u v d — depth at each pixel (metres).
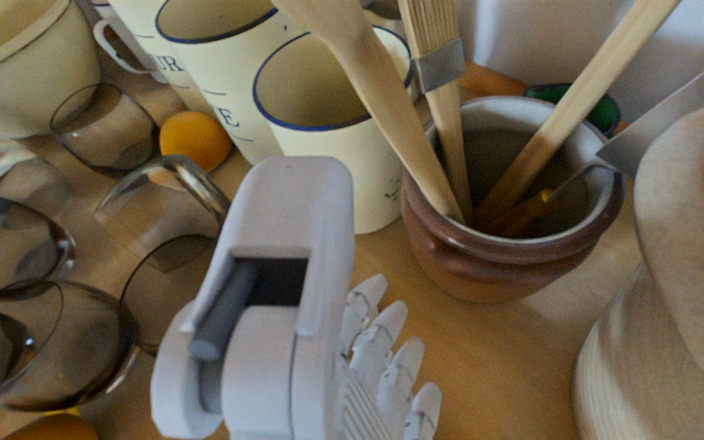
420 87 0.186
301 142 0.207
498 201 0.239
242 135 0.321
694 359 0.083
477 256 0.166
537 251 0.154
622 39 0.158
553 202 0.196
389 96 0.090
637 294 0.131
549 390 0.219
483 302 0.228
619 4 0.245
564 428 0.208
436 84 0.186
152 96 0.479
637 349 0.120
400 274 0.278
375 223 0.289
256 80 0.223
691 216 0.074
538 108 0.200
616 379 0.134
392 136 0.104
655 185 0.081
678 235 0.074
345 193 0.052
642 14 0.150
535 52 0.314
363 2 0.342
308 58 0.257
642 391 0.114
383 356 0.142
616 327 0.143
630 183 0.286
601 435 0.154
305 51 0.252
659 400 0.105
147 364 0.274
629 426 0.125
